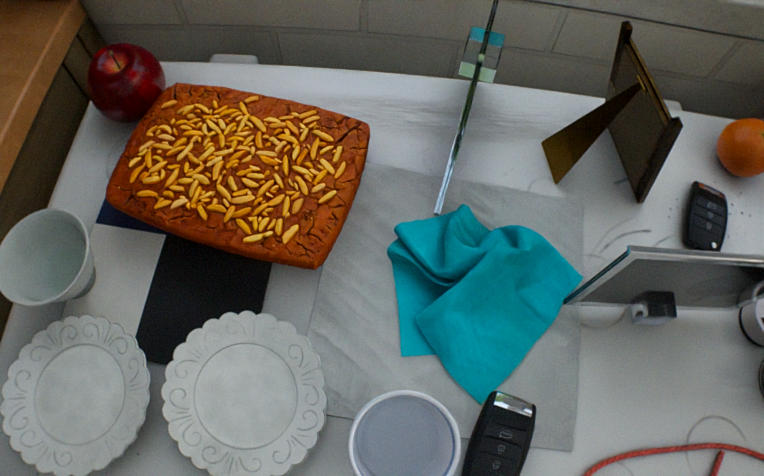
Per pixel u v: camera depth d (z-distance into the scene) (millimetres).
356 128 421
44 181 517
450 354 388
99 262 415
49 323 394
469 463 352
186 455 336
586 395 389
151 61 446
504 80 625
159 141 413
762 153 441
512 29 544
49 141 518
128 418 347
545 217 453
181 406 352
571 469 365
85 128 478
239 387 364
